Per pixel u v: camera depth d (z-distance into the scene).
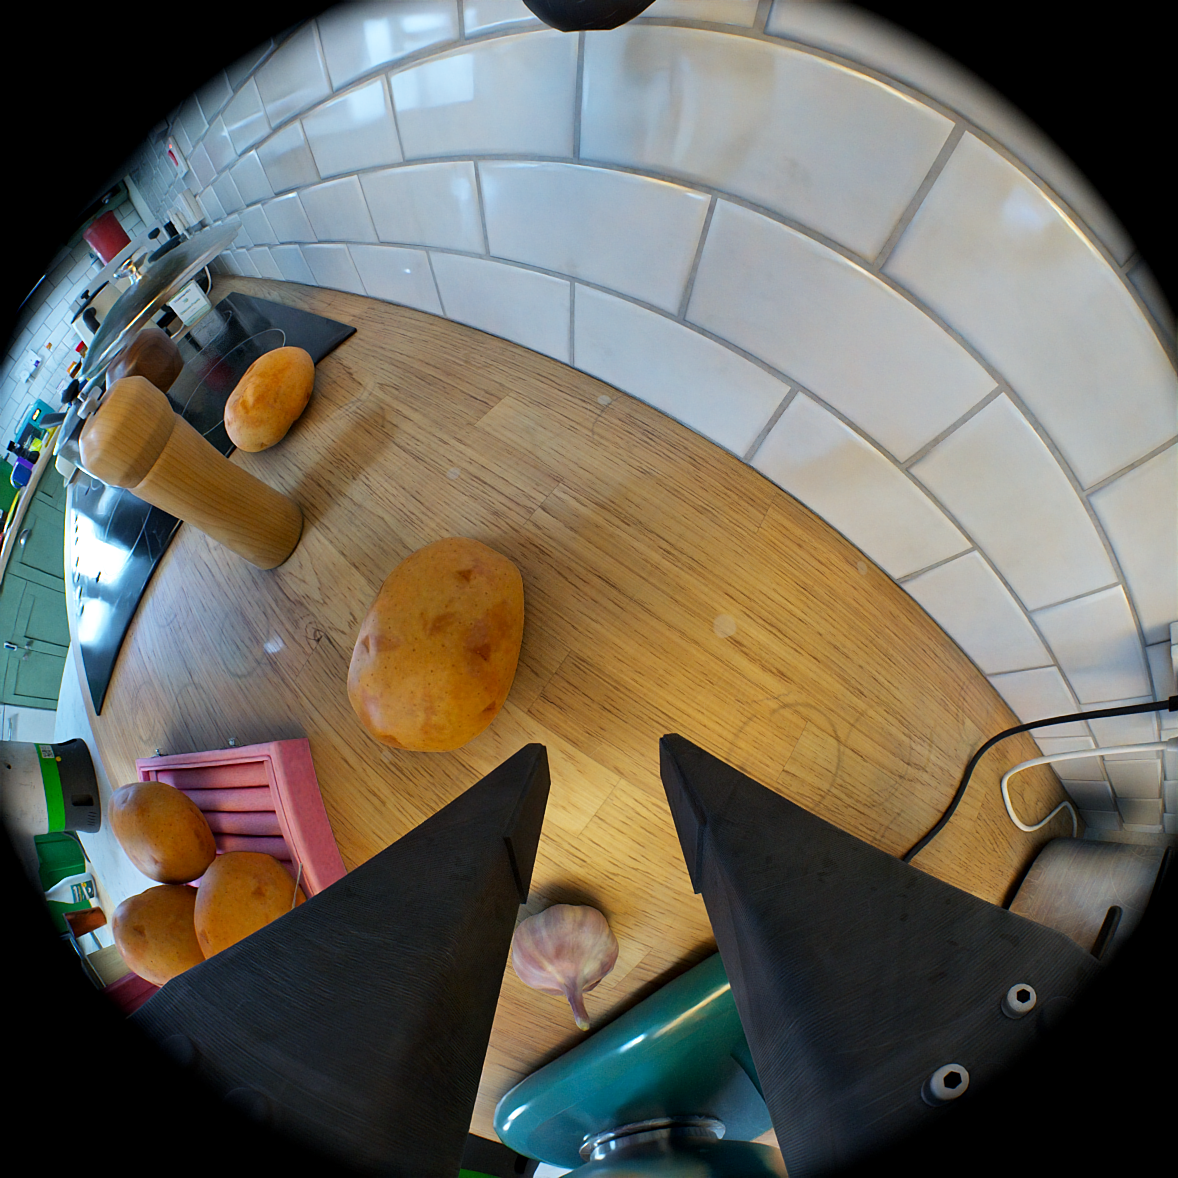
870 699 0.188
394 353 0.246
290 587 0.185
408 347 0.249
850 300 0.098
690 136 0.068
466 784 0.164
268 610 0.180
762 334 0.141
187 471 0.098
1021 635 0.142
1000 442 0.091
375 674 0.122
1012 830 0.154
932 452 0.126
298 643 0.176
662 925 0.146
